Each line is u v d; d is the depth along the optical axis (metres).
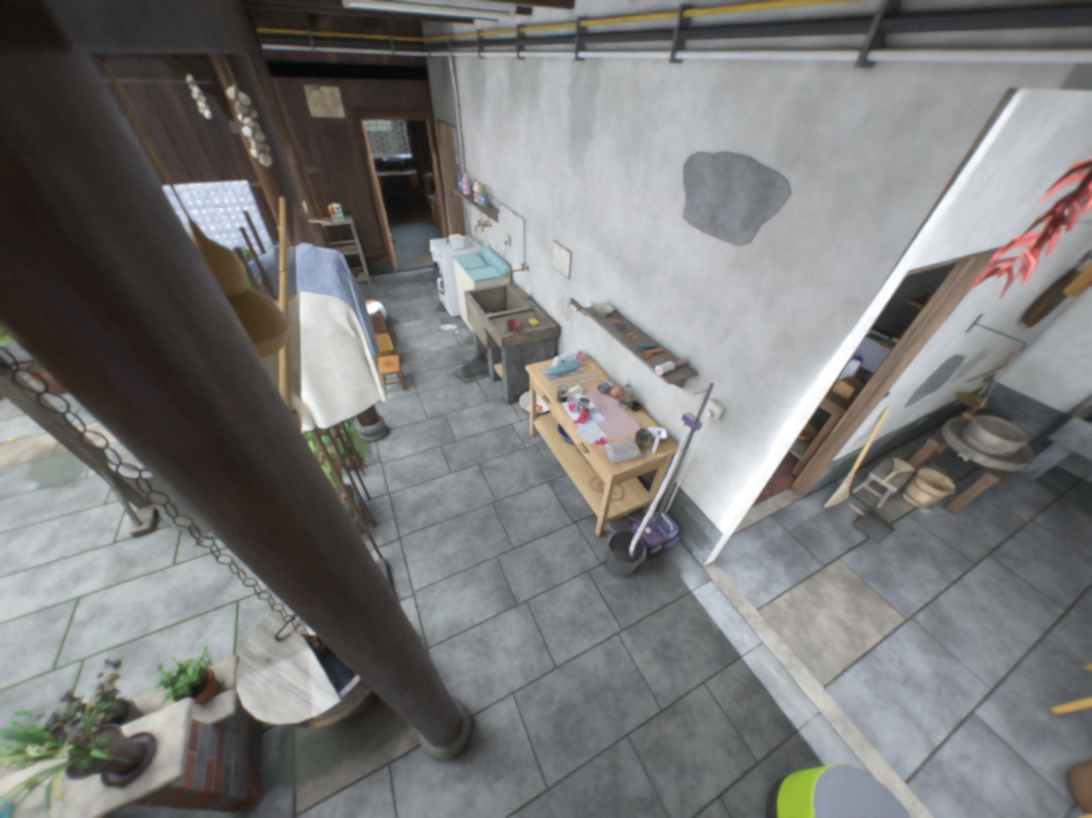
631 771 1.965
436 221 8.580
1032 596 2.705
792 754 2.035
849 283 1.454
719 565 2.802
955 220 1.519
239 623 2.416
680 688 2.236
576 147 2.709
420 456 3.480
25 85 0.274
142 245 0.355
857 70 1.262
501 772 1.947
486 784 1.912
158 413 0.419
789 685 2.264
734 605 2.590
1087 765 1.922
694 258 2.067
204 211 3.989
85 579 2.586
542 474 3.373
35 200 0.295
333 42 4.517
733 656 2.367
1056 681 2.323
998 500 3.321
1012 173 1.491
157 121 4.331
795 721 2.139
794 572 2.781
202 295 0.415
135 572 2.631
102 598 2.500
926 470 3.233
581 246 3.008
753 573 2.766
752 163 1.645
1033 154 1.473
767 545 2.934
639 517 3.080
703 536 2.671
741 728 2.109
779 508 3.180
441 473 3.344
